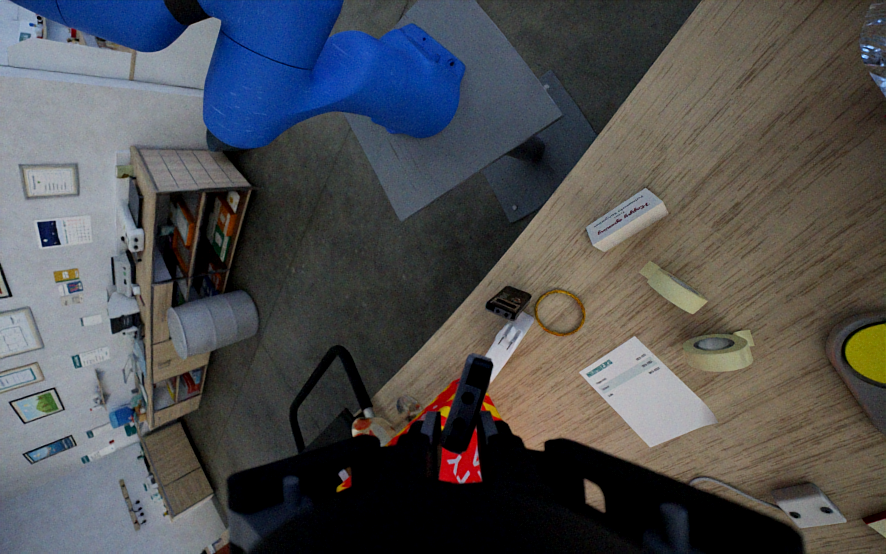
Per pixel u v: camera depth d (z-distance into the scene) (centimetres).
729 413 27.4
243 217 265.3
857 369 20.0
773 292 24.2
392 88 40.6
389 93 41.0
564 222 38.3
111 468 534.7
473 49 46.7
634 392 34.1
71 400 374.4
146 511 507.0
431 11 50.2
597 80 95.9
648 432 33.2
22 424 342.2
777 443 24.6
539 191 116.5
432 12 50.2
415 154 58.3
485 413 13.4
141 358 328.1
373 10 156.7
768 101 22.6
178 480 530.1
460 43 48.0
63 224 229.7
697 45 25.5
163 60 216.4
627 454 35.1
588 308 37.4
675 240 29.7
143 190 207.2
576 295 38.3
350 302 205.4
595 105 97.9
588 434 38.5
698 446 29.6
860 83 18.4
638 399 33.8
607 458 7.6
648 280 30.3
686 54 26.2
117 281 269.9
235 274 315.9
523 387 44.9
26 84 159.1
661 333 31.6
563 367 40.4
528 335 43.7
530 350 43.7
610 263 34.9
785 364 24.0
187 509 503.5
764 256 24.5
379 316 189.6
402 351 180.8
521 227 125.0
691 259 28.9
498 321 46.9
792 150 22.0
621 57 89.3
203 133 260.8
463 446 11.6
